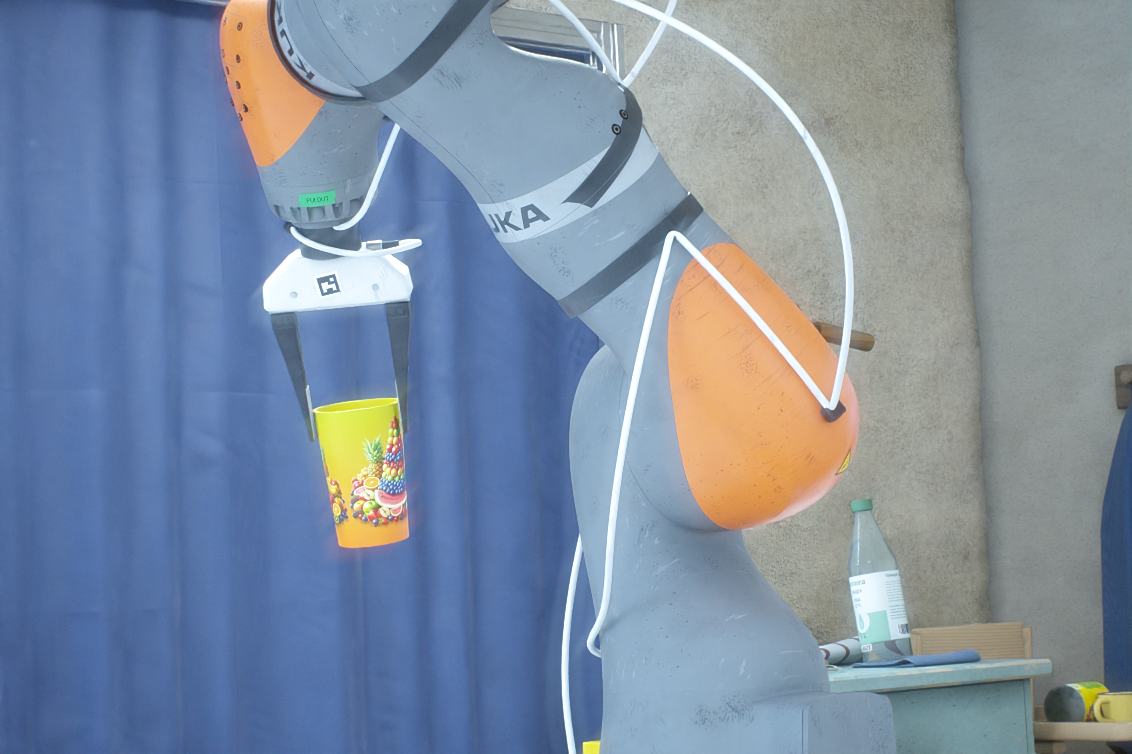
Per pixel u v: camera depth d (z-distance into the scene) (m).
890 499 4.800
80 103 2.976
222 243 3.090
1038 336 4.881
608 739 1.906
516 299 3.379
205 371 3.061
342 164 2.179
